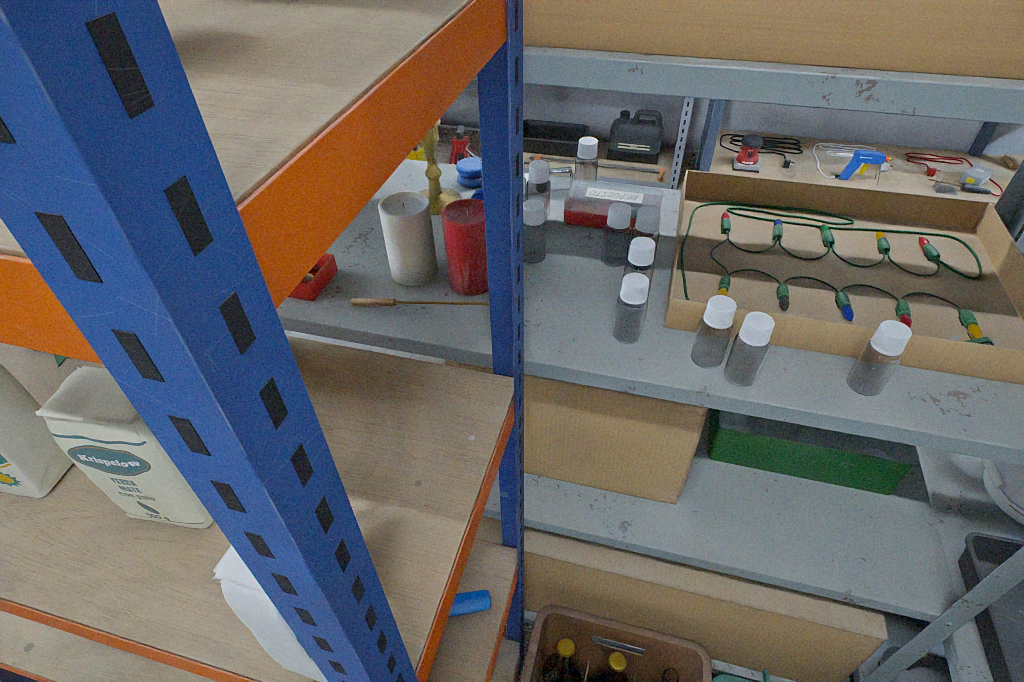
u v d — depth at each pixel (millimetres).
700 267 863
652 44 472
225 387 183
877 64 441
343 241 935
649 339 760
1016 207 910
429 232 810
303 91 241
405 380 705
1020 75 423
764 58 458
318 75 254
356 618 321
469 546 584
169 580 532
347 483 603
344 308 816
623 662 1066
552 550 1119
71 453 495
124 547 556
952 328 759
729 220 929
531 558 1131
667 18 457
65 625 521
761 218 949
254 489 216
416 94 287
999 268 836
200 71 261
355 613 318
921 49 428
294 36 294
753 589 1058
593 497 1028
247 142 208
